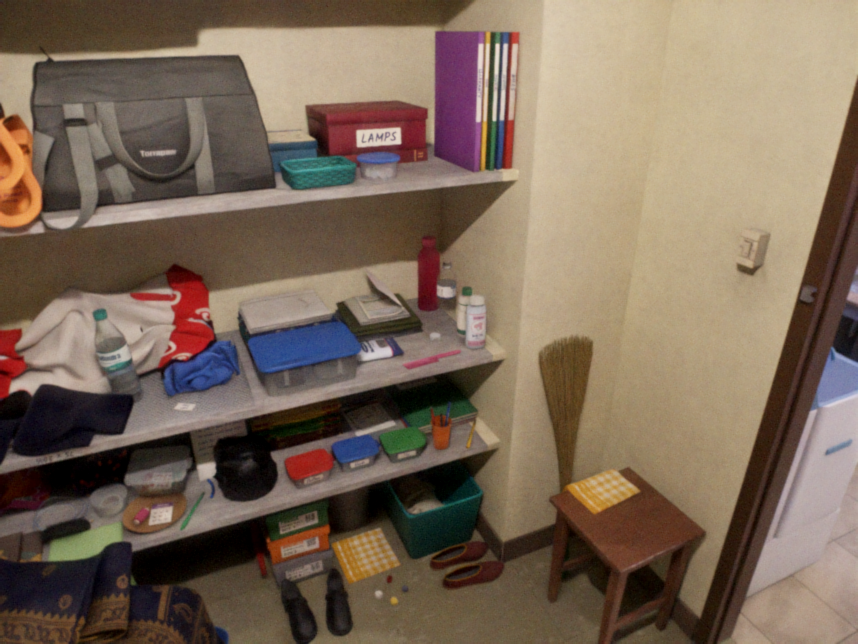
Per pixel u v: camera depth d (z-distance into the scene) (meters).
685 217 1.669
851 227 1.288
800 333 1.405
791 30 1.295
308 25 1.756
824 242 1.313
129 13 1.565
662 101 1.668
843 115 1.228
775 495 1.650
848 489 2.552
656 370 1.883
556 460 2.121
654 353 1.878
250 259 1.967
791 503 1.877
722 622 1.844
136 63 1.299
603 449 2.210
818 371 1.480
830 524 2.079
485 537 2.296
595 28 1.510
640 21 1.555
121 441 1.505
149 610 1.461
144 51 1.614
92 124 1.237
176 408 1.611
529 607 2.044
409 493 2.402
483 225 1.904
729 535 1.713
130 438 1.511
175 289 1.754
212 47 1.677
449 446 2.036
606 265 1.847
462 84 1.605
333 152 1.658
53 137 1.231
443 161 1.770
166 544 2.256
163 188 1.357
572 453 2.000
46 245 1.703
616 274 1.880
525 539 2.212
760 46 1.369
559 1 1.442
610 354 2.015
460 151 1.683
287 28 1.736
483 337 1.911
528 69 1.536
